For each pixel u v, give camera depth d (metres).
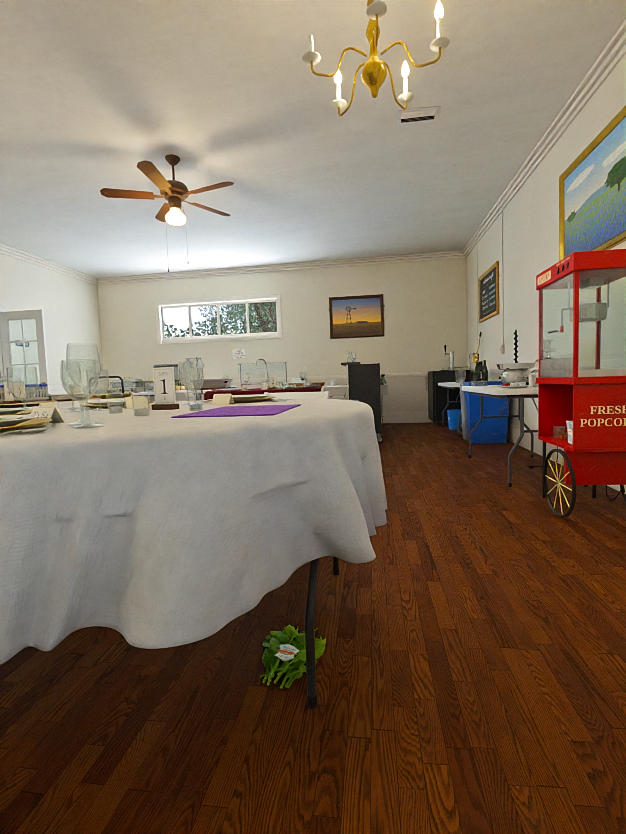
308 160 4.071
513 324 4.956
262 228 5.851
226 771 0.891
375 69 1.664
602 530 2.168
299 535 0.985
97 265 7.306
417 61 2.817
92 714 1.060
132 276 8.058
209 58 2.726
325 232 6.102
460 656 1.237
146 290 8.130
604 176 2.923
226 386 5.856
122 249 6.508
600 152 2.961
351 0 2.334
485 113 3.411
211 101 3.153
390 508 2.677
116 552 0.766
